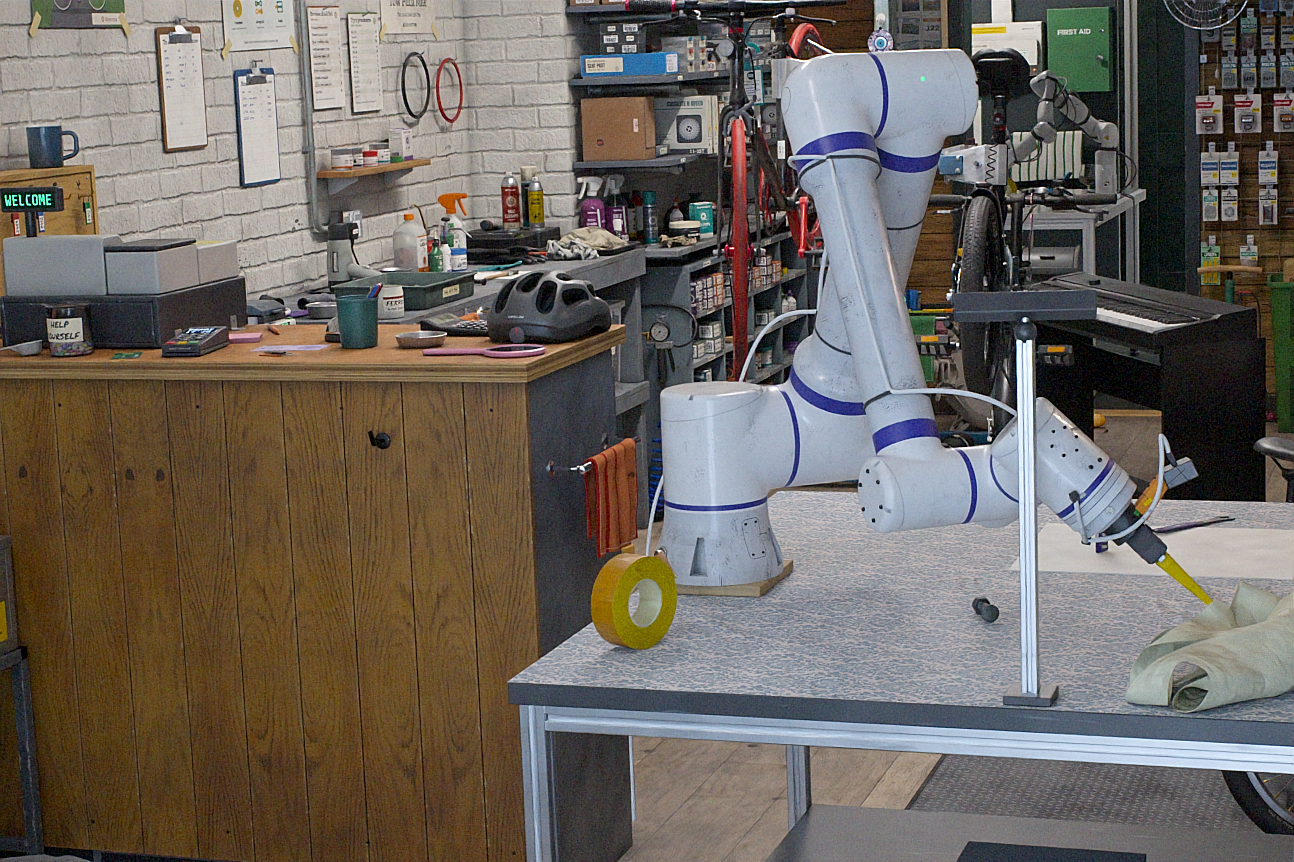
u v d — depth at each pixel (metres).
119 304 4.771
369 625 4.558
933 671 3.162
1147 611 3.433
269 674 4.644
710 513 3.630
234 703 4.679
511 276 7.267
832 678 3.148
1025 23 12.335
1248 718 2.896
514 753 4.507
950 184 10.159
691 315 8.200
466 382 4.413
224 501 4.612
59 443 4.706
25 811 4.793
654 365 8.292
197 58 6.442
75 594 4.752
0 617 4.685
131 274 4.774
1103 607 3.467
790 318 9.457
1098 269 12.513
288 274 6.979
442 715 4.541
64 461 4.709
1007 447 3.047
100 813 4.818
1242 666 2.930
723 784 5.391
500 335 4.620
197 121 6.447
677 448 3.636
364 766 4.613
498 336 4.625
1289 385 9.499
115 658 4.747
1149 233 13.349
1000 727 2.989
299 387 4.522
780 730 3.103
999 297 2.928
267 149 6.827
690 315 8.202
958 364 9.623
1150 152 13.274
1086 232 10.450
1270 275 9.676
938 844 4.254
